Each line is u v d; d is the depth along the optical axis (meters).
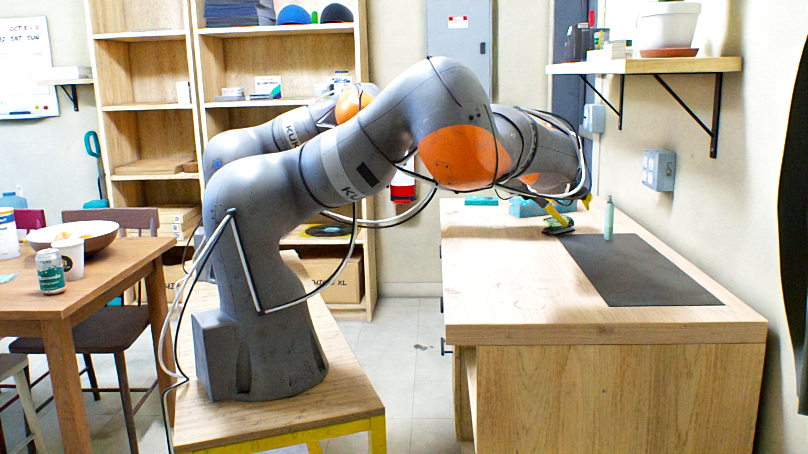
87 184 3.697
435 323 3.326
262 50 3.430
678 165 1.581
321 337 1.422
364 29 3.260
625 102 2.019
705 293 1.256
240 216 1.071
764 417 1.166
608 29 1.770
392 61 3.429
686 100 1.522
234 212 1.058
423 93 0.964
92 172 3.678
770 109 1.133
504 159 1.008
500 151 0.990
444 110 0.941
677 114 1.581
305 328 1.202
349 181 1.030
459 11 3.256
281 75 3.456
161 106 3.163
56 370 1.672
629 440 1.185
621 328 1.134
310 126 1.704
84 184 3.698
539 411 1.182
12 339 3.253
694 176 1.483
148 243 2.221
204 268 1.839
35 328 1.660
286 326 1.164
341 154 1.019
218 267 1.124
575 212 2.023
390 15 3.373
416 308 3.548
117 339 2.111
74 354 1.709
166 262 3.547
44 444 2.071
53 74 3.367
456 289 1.334
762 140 1.165
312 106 1.738
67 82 3.358
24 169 3.699
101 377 2.807
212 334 1.134
